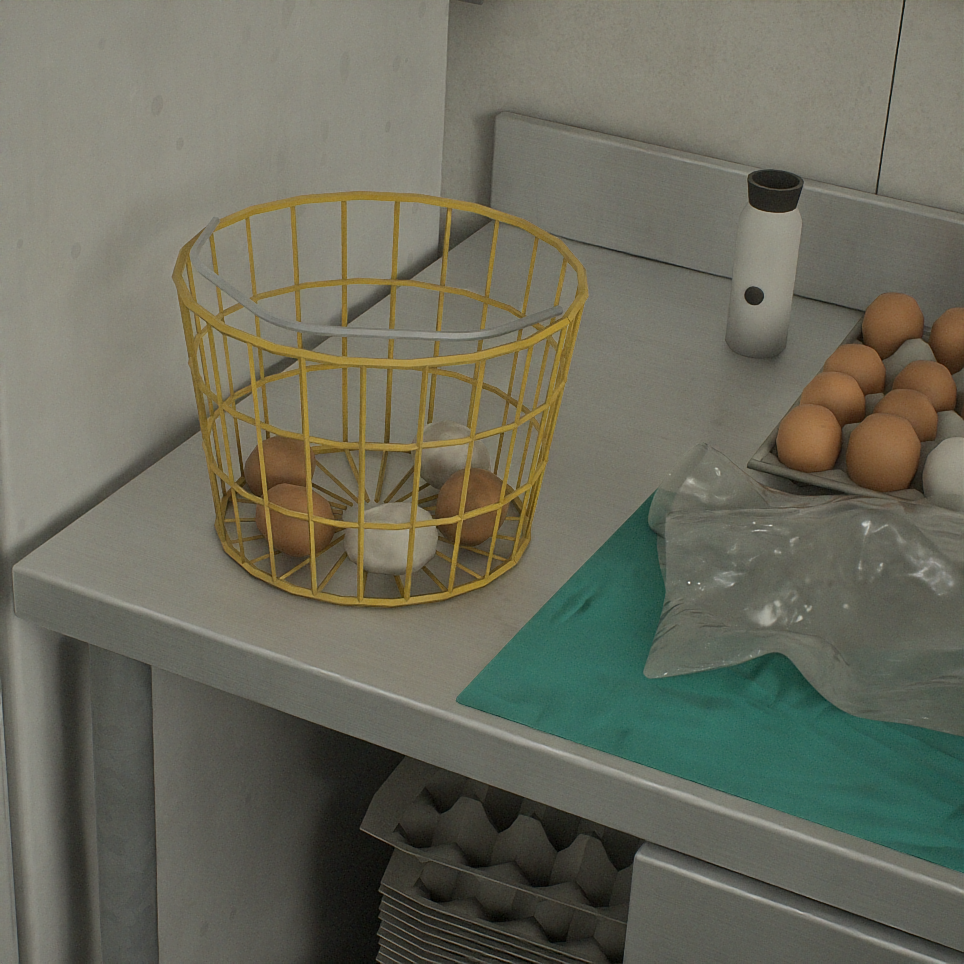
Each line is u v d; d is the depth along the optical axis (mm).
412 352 1588
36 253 1291
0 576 1361
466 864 1633
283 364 1599
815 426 1406
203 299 1474
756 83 1669
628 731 1198
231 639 1258
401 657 1250
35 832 1461
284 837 1816
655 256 1748
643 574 1339
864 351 1489
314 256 1598
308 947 1922
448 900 1705
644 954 1202
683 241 1731
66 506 1391
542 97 1758
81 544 1338
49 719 1440
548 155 1754
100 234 1345
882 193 1659
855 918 1140
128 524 1361
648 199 1729
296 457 1360
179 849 1654
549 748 1183
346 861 1947
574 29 1720
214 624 1270
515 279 1708
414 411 1510
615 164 1730
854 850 1120
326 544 1318
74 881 1525
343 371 1433
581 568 1341
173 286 1436
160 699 1566
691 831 1159
